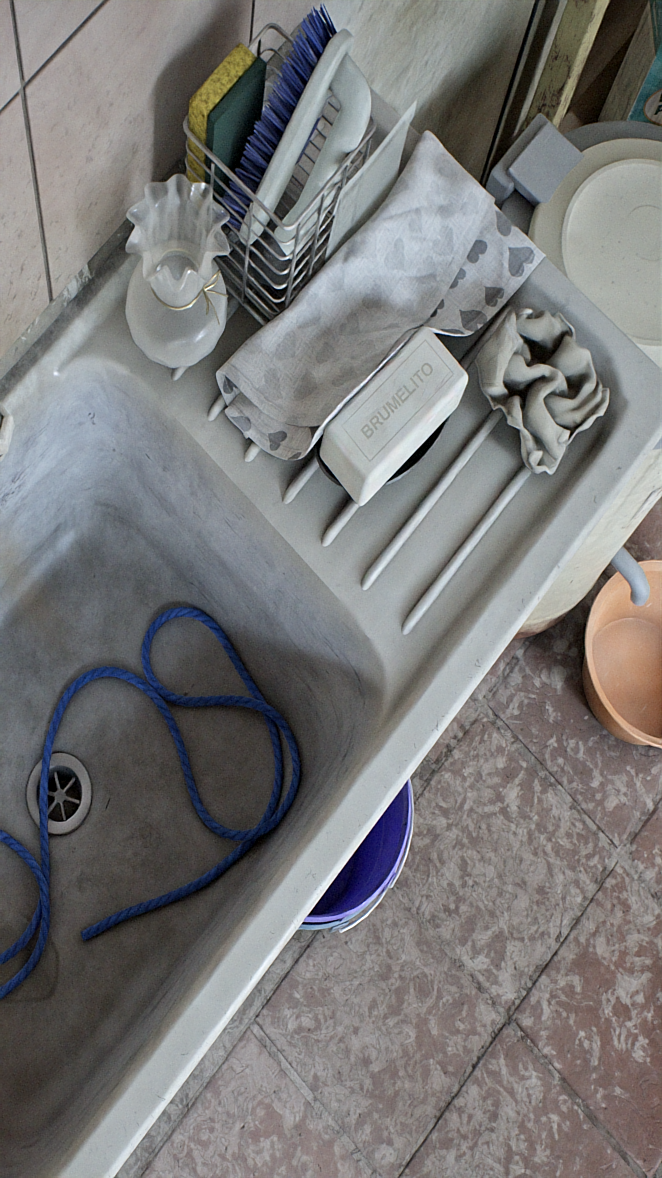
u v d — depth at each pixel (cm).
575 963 171.5
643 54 162.5
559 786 178.0
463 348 97.0
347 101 85.4
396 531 93.4
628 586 176.4
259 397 95.3
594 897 173.8
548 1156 165.2
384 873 145.8
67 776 109.8
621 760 178.6
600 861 174.9
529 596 90.4
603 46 196.1
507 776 178.3
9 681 109.4
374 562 92.9
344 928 150.1
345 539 93.4
